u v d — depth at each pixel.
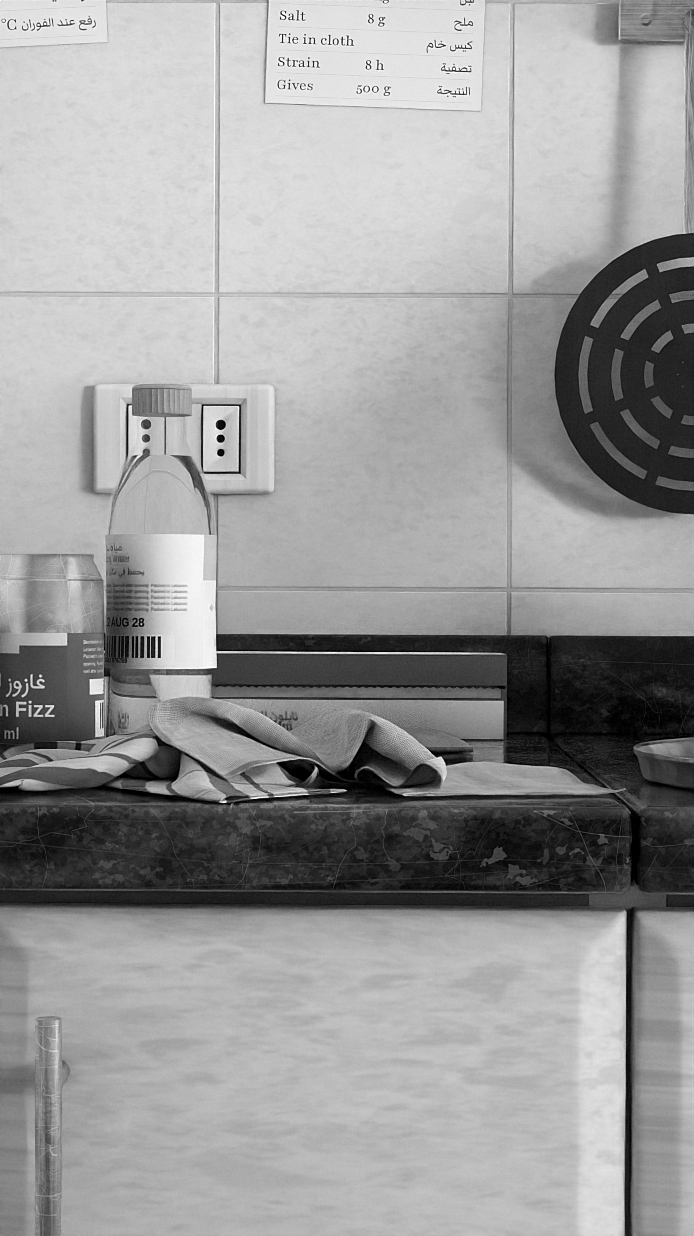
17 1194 1.204
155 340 1.797
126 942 1.203
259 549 1.798
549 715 1.779
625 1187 1.221
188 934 1.203
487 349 1.795
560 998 1.199
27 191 1.797
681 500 1.764
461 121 1.793
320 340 1.796
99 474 1.790
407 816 1.179
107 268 1.797
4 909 1.208
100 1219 1.203
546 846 1.178
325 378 1.796
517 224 1.794
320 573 1.798
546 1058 1.200
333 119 1.794
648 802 1.203
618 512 1.796
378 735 1.266
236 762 1.251
